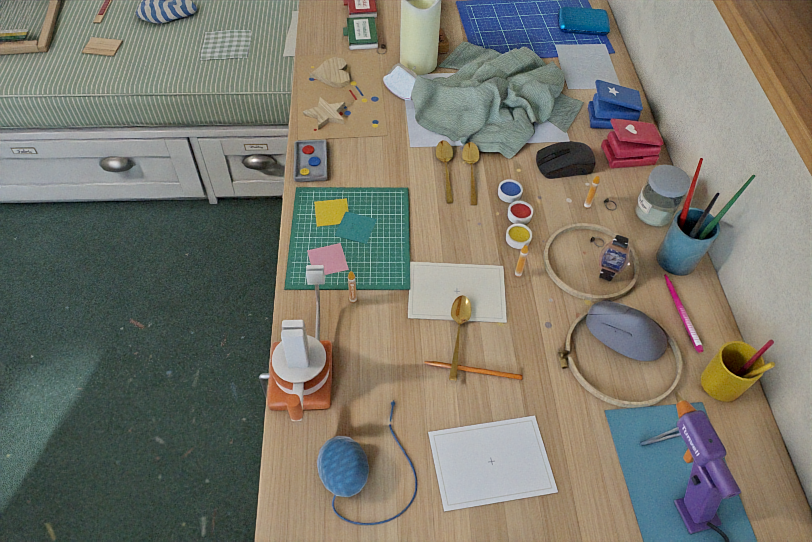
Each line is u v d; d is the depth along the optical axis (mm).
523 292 1025
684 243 991
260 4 1988
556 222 1111
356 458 818
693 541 810
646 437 888
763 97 921
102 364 1759
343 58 1357
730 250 1016
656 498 840
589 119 1265
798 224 852
